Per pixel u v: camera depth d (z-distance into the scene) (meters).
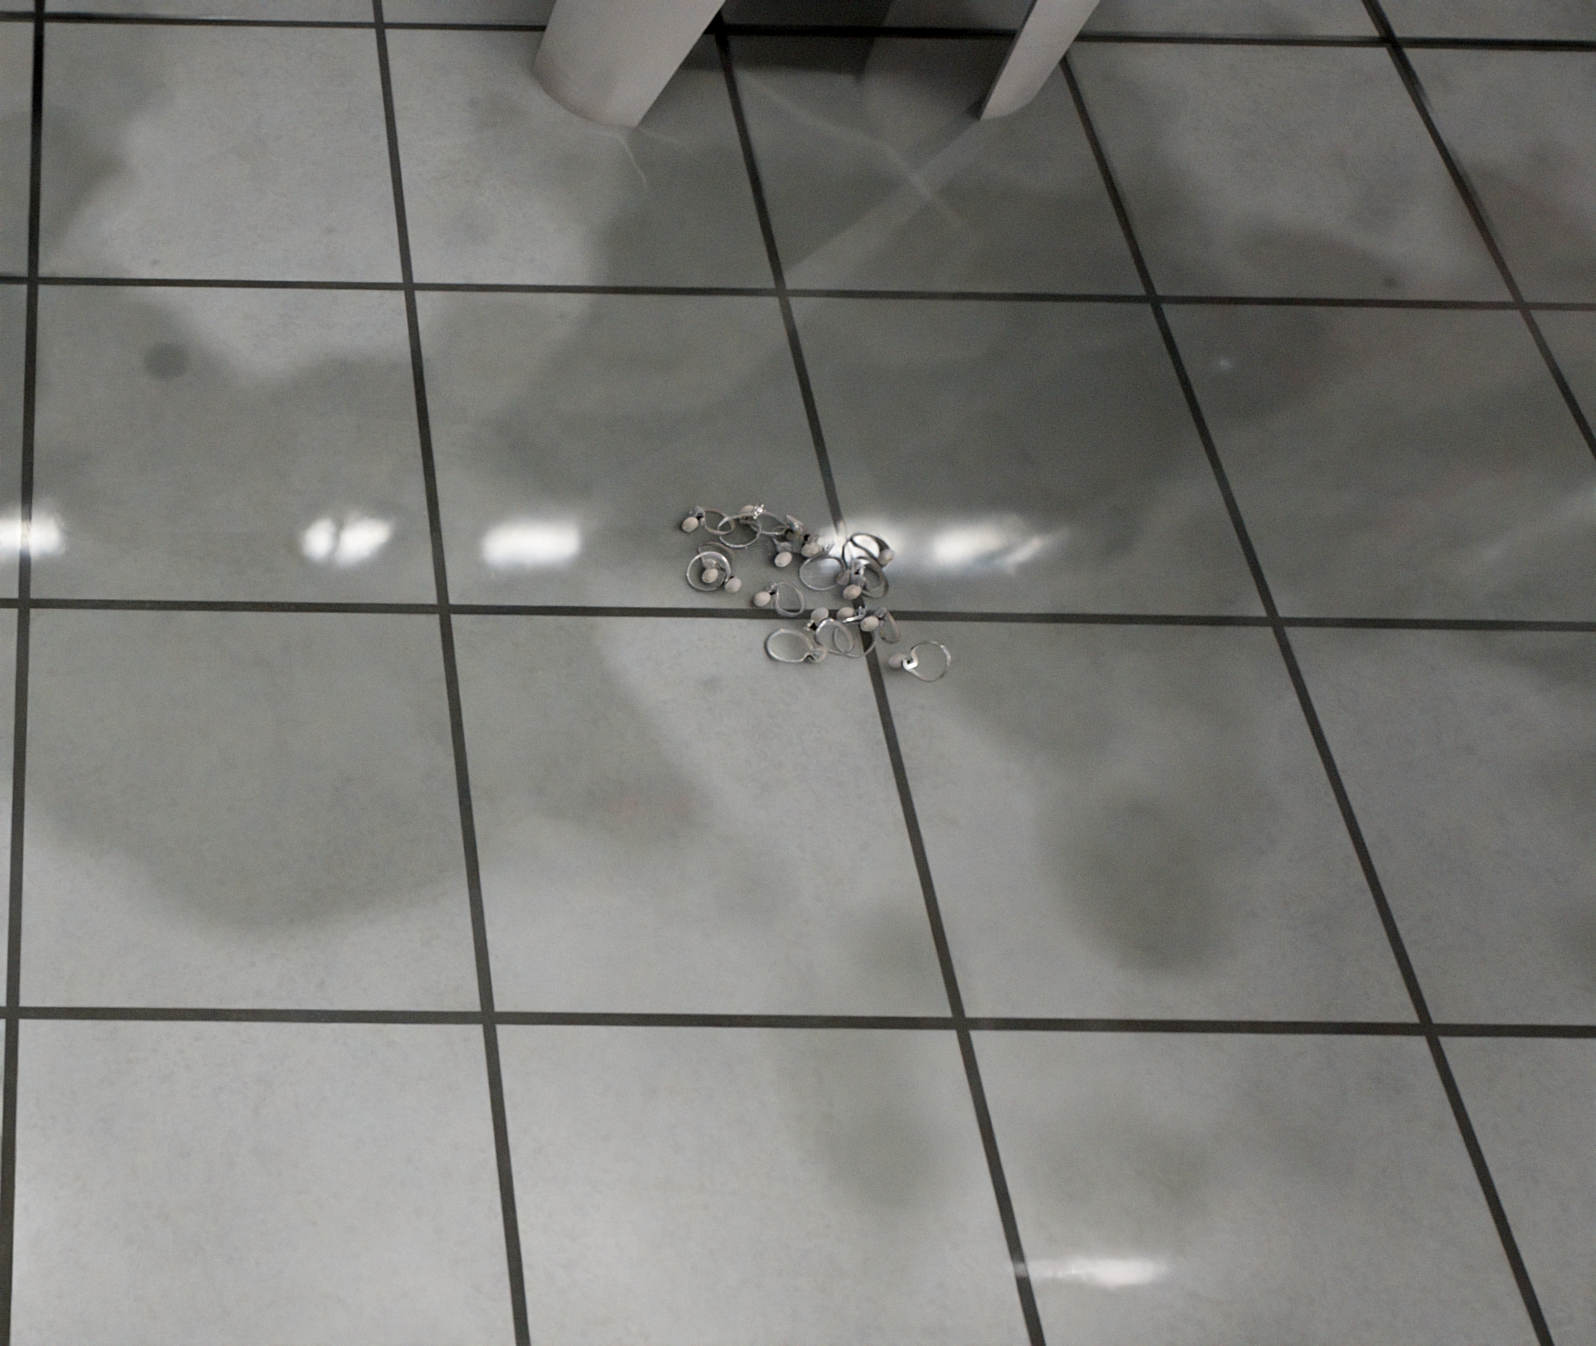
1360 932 0.393
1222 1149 0.369
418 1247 0.357
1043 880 0.398
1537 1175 0.367
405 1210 0.361
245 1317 0.350
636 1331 0.350
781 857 0.400
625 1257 0.356
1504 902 0.397
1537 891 0.398
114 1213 0.360
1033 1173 0.366
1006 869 0.399
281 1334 0.349
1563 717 0.420
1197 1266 0.357
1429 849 0.403
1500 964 0.389
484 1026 0.380
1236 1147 0.369
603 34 0.485
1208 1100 0.374
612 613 0.431
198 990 0.383
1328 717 0.419
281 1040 0.378
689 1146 0.368
